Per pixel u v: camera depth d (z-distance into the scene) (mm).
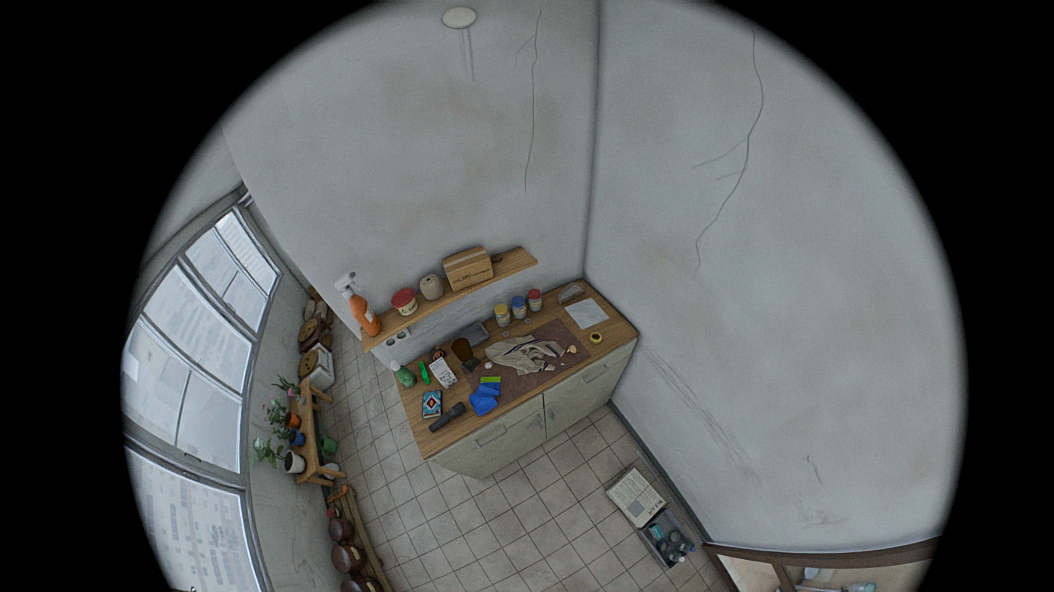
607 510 1510
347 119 213
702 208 492
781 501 650
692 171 433
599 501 1540
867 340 226
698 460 1120
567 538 1440
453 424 912
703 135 322
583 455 1681
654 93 306
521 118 449
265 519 727
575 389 1142
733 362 691
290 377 1600
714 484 1062
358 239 514
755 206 353
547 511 1523
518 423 1077
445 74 235
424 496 1564
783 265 378
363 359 2106
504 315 1087
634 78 295
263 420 1075
